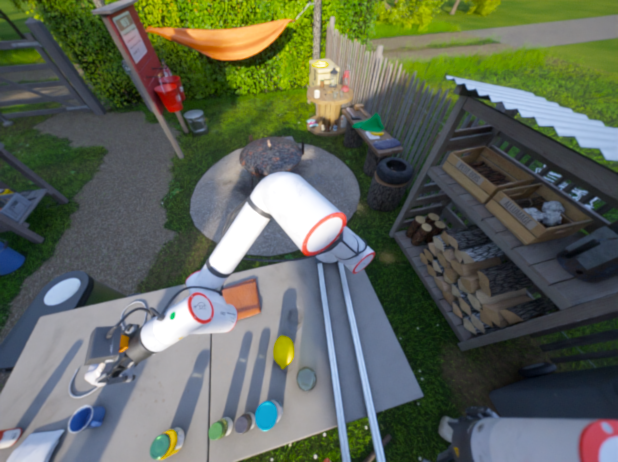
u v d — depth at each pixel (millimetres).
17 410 686
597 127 922
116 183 2743
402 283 1835
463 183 1303
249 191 2603
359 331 815
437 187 1693
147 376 737
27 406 692
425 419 1290
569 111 1106
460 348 1516
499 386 1383
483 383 1394
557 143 817
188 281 623
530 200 1096
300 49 4083
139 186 2702
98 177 2832
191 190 2638
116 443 634
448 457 292
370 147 2468
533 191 1171
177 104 2604
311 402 686
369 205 2406
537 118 796
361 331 815
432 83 4775
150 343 468
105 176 2838
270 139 2398
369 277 1866
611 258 798
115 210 2442
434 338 1564
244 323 840
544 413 1003
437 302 1663
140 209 2442
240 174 2817
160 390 712
